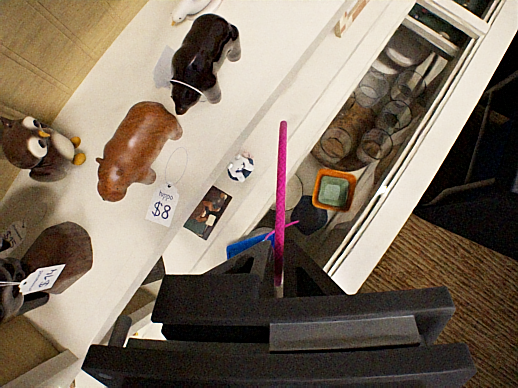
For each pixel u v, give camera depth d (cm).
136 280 32.1
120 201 32.5
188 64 26.2
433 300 7.9
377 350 7.1
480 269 127.2
